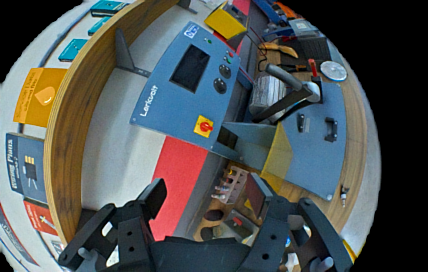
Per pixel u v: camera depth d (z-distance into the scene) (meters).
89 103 0.228
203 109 0.356
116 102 0.336
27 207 0.142
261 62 0.450
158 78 0.260
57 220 0.150
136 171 0.463
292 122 0.323
